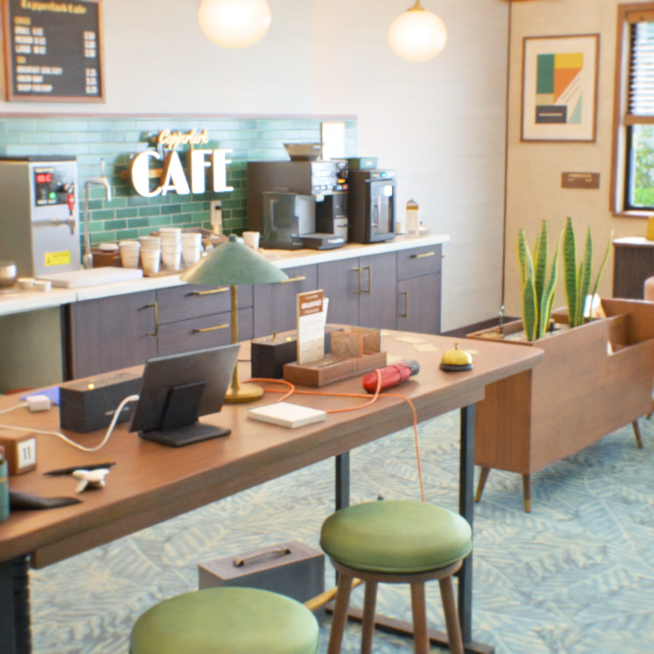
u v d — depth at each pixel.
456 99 8.021
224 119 6.140
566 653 3.569
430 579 2.623
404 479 5.293
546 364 4.789
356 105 7.092
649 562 4.301
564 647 3.609
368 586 2.883
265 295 5.601
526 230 8.648
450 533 2.653
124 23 5.534
